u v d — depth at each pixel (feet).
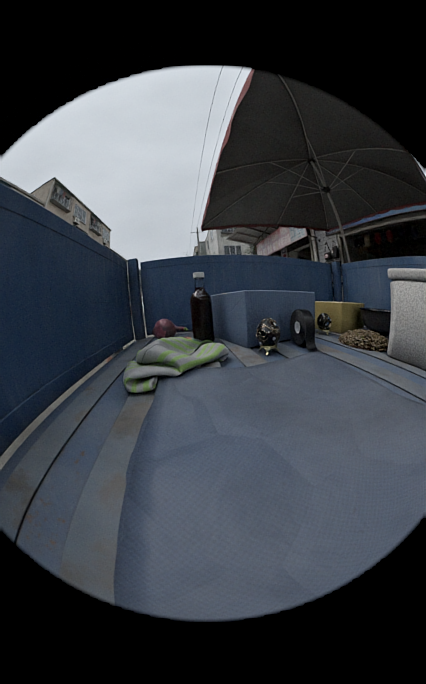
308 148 2.645
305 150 2.837
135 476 0.284
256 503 0.213
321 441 0.325
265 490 0.238
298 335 1.228
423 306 0.395
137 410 0.587
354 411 0.383
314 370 0.698
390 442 0.209
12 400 0.317
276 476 0.268
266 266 2.188
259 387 0.662
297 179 5.034
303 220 8.284
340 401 0.450
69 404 0.611
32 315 0.481
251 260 2.145
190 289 2.146
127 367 0.868
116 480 0.280
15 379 0.356
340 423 0.363
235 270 2.157
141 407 0.607
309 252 19.357
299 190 5.766
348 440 0.295
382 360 0.723
